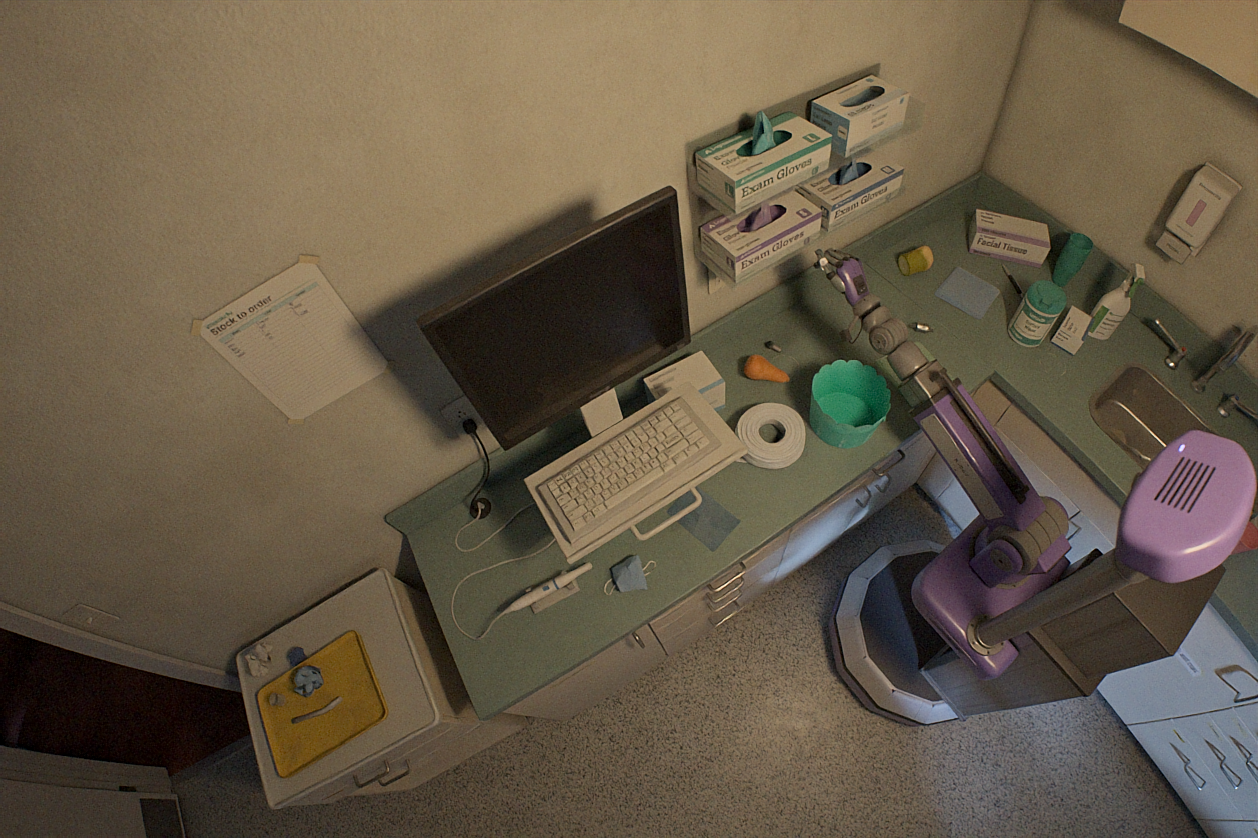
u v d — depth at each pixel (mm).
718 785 1648
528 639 1180
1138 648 709
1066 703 1534
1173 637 656
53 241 536
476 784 1765
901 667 1521
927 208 1556
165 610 1103
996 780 1470
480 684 1143
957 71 1190
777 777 1628
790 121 1000
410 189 780
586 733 1808
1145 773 1335
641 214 745
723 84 919
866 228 1493
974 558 1073
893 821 1482
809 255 1444
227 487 976
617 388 1392
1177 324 1198
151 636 1134
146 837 1555
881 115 995
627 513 1051
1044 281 1242
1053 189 1393
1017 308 1408
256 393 876
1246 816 926
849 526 1827
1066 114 1227
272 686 1232
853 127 978
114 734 2018
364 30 591
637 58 806
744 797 1614
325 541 1248
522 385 872
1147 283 1250
